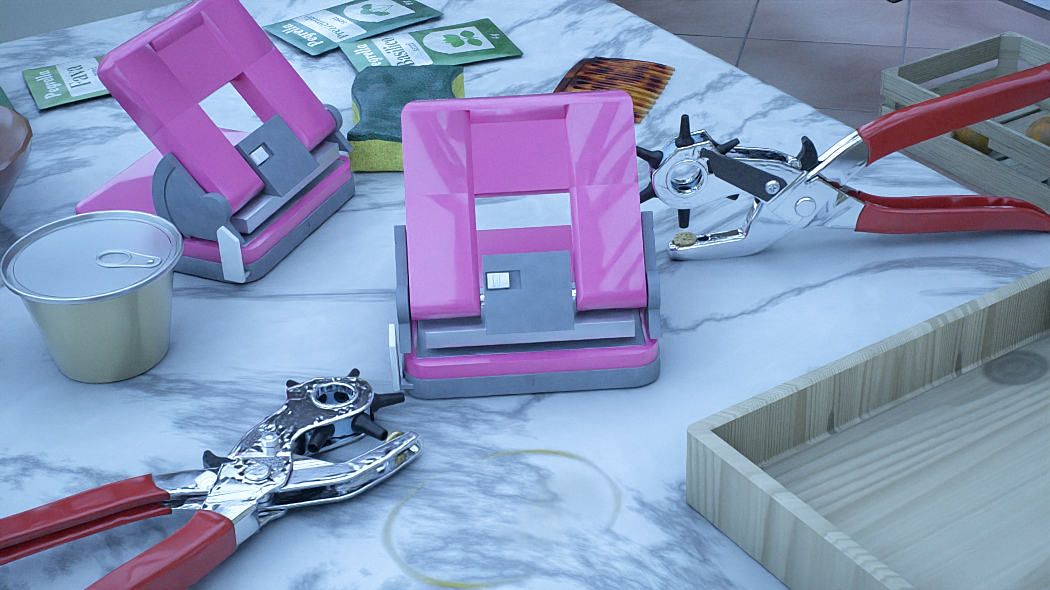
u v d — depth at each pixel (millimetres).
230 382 758
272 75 882
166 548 616
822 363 750
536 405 731
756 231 833
